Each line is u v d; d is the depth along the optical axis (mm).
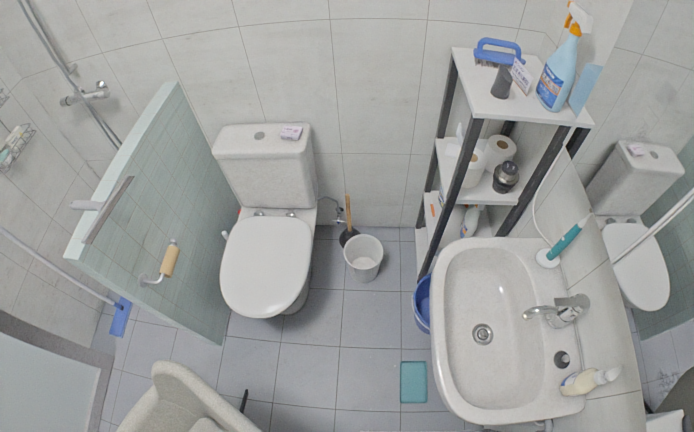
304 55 1002
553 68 665
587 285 675
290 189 1325
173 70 1047
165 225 1066
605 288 603
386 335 1509
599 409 542
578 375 573
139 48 960
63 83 1056
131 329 1546
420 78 1048
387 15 870
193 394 700
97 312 1570
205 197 1365
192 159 1240
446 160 1150
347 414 1304
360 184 1557
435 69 1013
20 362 863
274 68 1047
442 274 819
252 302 1167
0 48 845
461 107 1133
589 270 672
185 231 1203
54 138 1257
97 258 732
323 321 1565
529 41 877
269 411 1319
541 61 890
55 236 1292
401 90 1097
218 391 1370
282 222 1366
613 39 538
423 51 961
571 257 758
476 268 928
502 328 850
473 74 827
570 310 628
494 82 760
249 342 1512
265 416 1305
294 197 1372
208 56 1004
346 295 1639
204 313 1341
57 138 1278
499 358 803
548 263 797
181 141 1149
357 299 1624
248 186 1323
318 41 957
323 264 1746
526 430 856
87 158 1477
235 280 1220
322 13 877
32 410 861
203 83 1100
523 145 1069
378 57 994
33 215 1151
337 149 1368
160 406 797
